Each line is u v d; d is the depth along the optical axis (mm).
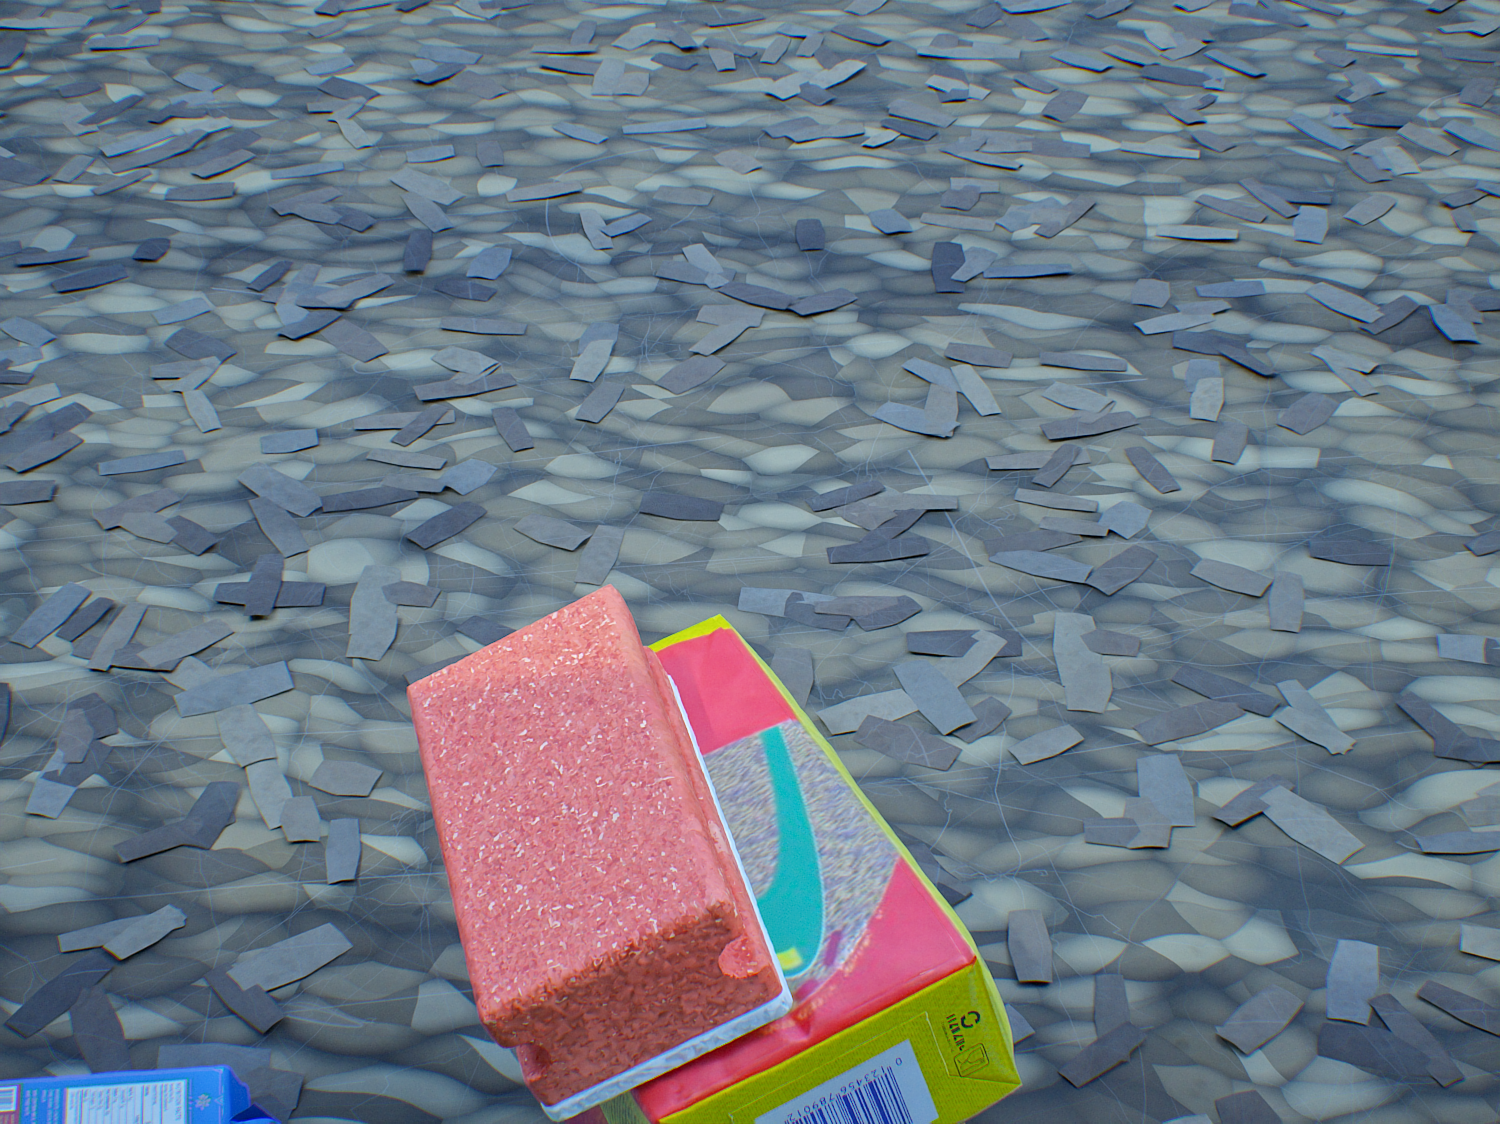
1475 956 909
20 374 1249
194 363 1255
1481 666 1050
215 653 1065
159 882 950
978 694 1040
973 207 1382
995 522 1139
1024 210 1375
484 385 1233
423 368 1250
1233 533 1130
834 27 1575
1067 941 922
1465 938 911
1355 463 1176
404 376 1244
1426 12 1608
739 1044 649
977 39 1563
